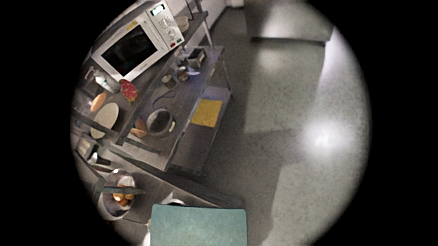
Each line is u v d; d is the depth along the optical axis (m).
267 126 1.700
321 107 1.629
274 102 1.826
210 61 1.205
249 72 2.178
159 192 0.782
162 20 0.615
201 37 2.792
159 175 1.004
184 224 0.566
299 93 1.793
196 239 0.527
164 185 0.794
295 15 1.784
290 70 2.003
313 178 1.318
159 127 0.895
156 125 0.909
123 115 0.632
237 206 0.906
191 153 1.547
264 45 2.399
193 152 1.547
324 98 1.670
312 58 2.009
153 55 0.717
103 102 0.742
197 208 0.586
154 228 0.583
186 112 1.005
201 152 1.523
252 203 1.363
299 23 1.872
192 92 1.083
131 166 0.913
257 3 1.829
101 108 0.720
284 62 2.102
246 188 1.444
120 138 0.583
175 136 0.933
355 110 1.489
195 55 1.183
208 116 1.717
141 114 1.121
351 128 1.417
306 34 1.986
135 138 1.019
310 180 1.318
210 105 1.789
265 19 2.023
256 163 1.536
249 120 1.797
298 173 1.379
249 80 2.103
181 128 0.951
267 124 1.711
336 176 1.260
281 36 2.192
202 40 2.853
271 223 1.235
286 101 1.789
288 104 1.762
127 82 0.615
